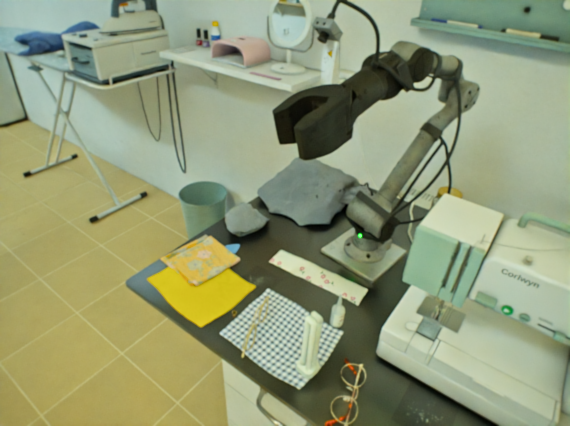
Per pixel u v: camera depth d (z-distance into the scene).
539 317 0.564
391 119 1.389
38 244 2.071
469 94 0.861
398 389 0.702
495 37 1.024
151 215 2.330
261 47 1.479
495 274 0.577
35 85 3.036
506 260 0.562
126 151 2.621
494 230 0.620
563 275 0.539
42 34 1.857
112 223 2.250
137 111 2.330
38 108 3.195
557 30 0.984
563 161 1.121
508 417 0.622
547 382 0.626
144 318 1.704
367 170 1.411
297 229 1.082
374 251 0.965
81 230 2.186
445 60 0.785
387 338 0.711
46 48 1.833
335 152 1.600
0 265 1.928
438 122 0.887
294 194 1.162
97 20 2.169
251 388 0.914
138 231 2.200
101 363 1.514
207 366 1.527
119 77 1.591
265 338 0.781
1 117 3.234
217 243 1.005
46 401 1.376
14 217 2.257
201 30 1.738
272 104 1.685
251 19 1.553
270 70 1.433
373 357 0.756
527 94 1.102
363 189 1.198
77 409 1.359
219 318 0.819
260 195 1.171
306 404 0.673
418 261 0.647
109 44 1.504
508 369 0.644
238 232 1.031
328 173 1.210
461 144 1.280
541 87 1.074
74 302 1.758
